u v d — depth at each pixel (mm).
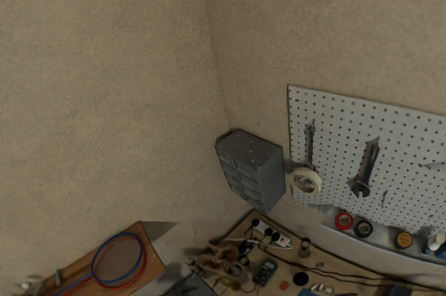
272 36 472
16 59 148
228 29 572
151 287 504
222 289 588
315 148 507
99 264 274
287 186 733
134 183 491
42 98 230
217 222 877
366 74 352
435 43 232
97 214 363
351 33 338
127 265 314
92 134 368
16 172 145
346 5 318
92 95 359
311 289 560
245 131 749
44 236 171
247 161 579
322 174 531
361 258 618
